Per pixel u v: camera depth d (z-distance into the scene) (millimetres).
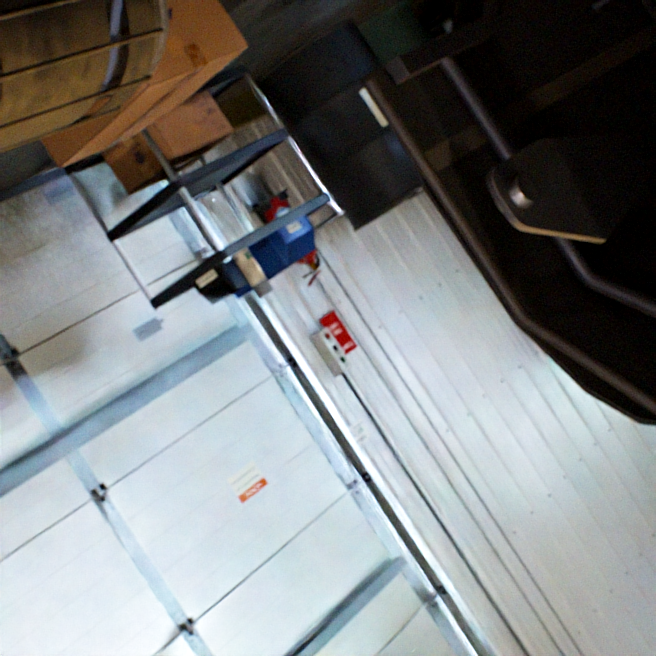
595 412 9453
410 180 8018
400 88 2317
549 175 2193
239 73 6559
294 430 7391
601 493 9113
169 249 7350
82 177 7156
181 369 6946
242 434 7135
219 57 4474
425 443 7470
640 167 2367
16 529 6032
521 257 2351
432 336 8627
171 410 6892
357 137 8009
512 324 9236
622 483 9312
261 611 6734
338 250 8354
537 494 8665
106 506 6388
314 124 8063
